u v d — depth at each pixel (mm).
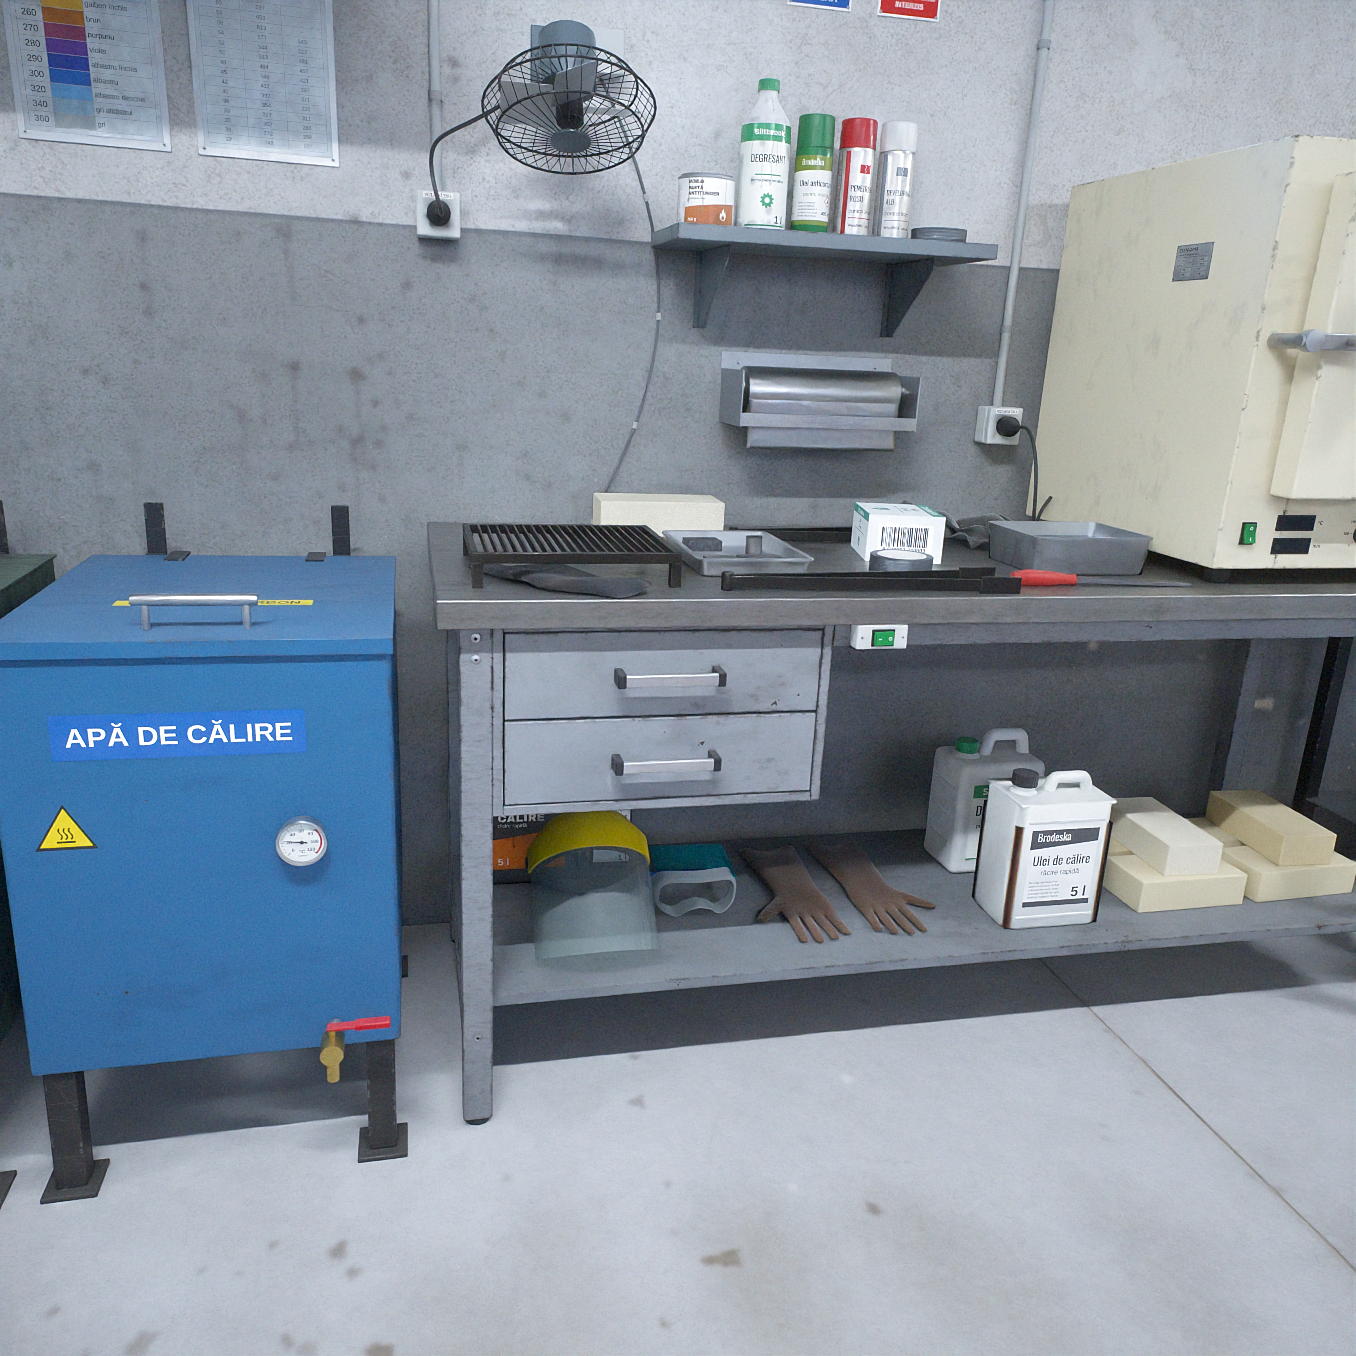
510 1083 1856
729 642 1615
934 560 1900
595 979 1802
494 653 1540
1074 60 2129
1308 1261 1576
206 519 2010
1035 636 1728
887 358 2212
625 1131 1756
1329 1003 2217
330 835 1515
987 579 1671
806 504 2261
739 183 1965
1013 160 2156
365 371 1999
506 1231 1552
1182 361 1856
